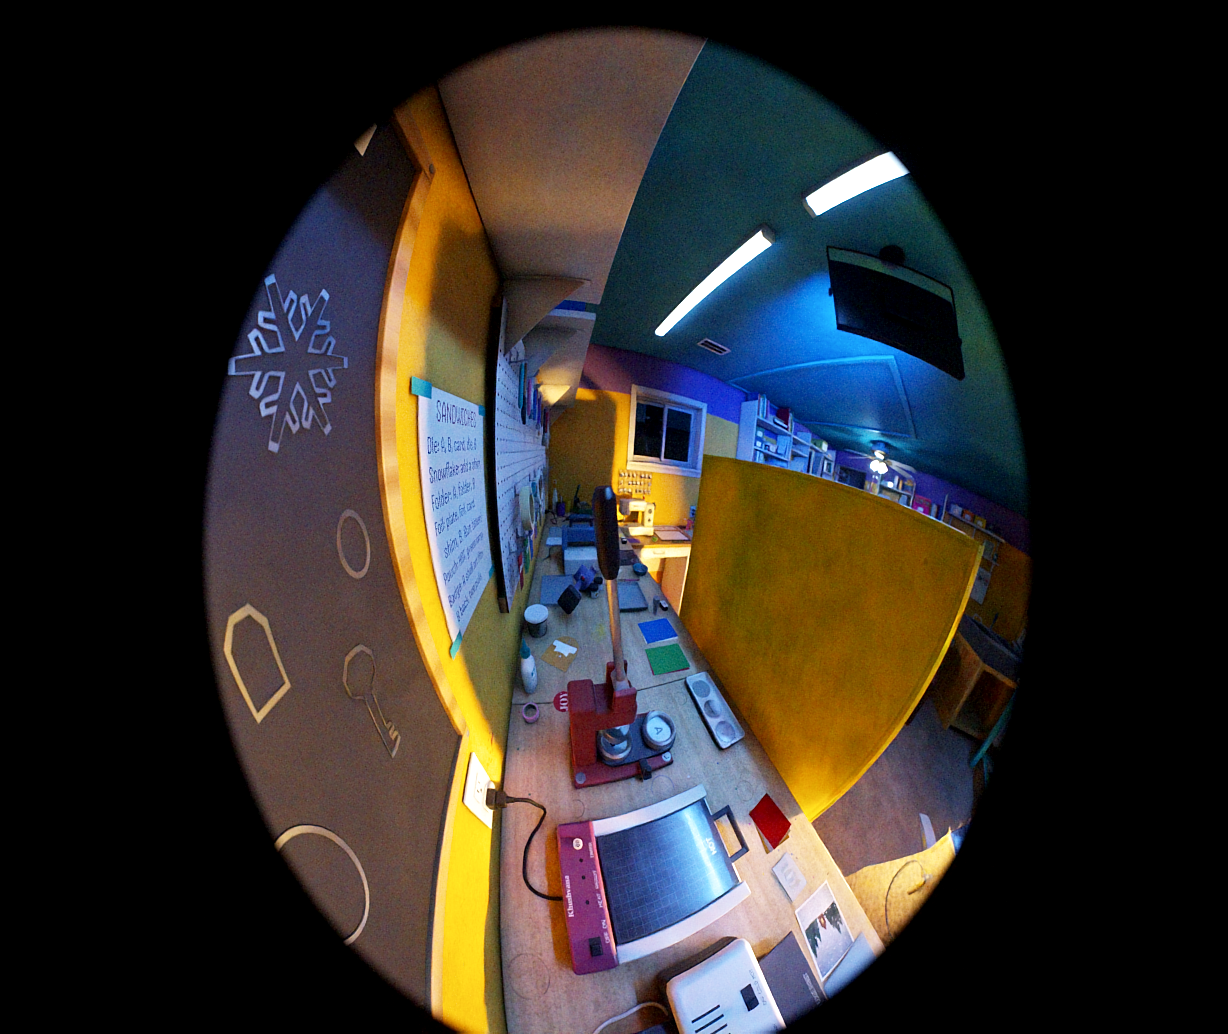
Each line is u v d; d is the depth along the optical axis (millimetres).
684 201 410
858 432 1845
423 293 113
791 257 458
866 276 240
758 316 960
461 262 154
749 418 2294
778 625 478
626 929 126
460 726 199
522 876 188
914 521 157
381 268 50
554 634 740
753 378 1907
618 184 134
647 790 352
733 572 671
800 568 419
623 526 2180
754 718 514
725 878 173
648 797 339
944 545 103
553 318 485
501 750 360
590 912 141
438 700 174
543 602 867
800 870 150
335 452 61
